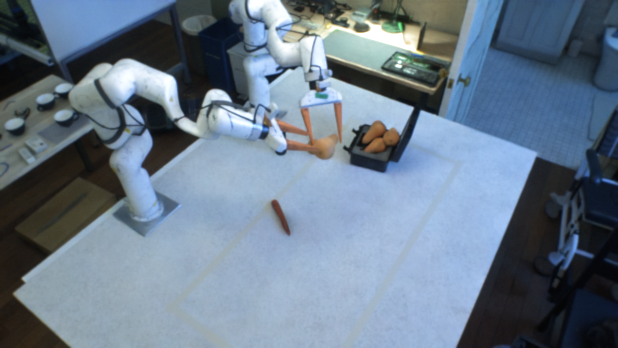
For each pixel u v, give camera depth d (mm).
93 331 1314
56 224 2597
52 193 2910
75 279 1442
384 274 1462
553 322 2060
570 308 1849
